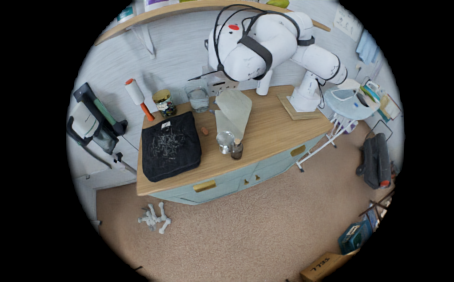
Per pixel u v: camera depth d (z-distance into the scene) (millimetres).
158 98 414
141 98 388
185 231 816
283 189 1083
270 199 1027
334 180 1108
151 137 370
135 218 798
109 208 771
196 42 377
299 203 989
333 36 476
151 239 707
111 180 842
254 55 161
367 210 717
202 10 252
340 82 314
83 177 542
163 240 728
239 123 414
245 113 466
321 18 367
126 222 743
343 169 1185
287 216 920
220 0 174
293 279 503
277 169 839
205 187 425
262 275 578
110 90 343
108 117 372
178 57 398
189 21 298
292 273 553
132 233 690
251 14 337
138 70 358
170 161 328
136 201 908
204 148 420
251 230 856
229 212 952
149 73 393
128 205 861
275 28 161
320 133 480
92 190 771
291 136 464
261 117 522
